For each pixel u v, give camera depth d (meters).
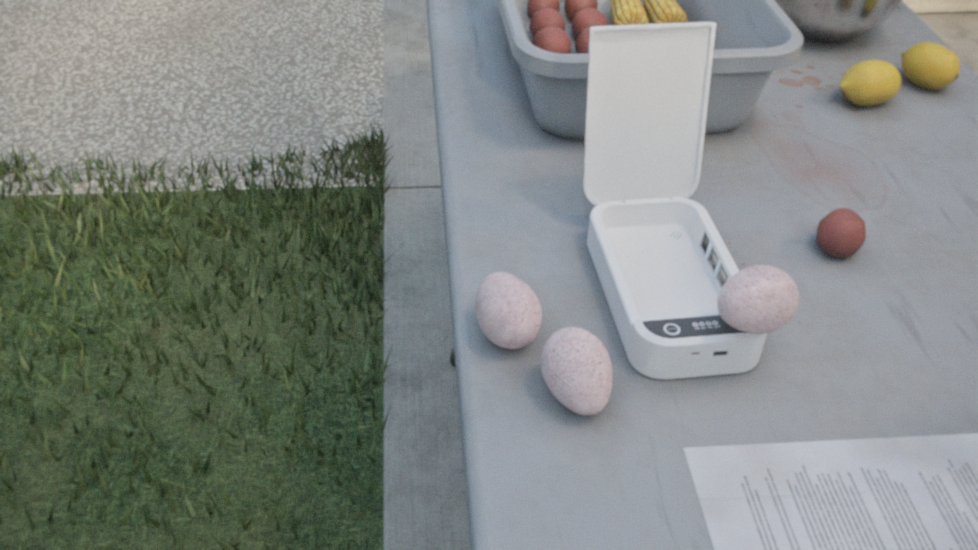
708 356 0.825
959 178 1.100
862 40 1.372
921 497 0.747
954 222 1.033
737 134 1.163
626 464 0.766
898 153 1.139
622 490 0.746
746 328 0.792
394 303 2.013
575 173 1.089
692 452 0.777
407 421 1.761
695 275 0.937
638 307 0.898
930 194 1.073
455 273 0.950
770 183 1.083
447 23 1.383
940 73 1.224
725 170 1.101
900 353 0.873
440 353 1.900
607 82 0.933
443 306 2.009
